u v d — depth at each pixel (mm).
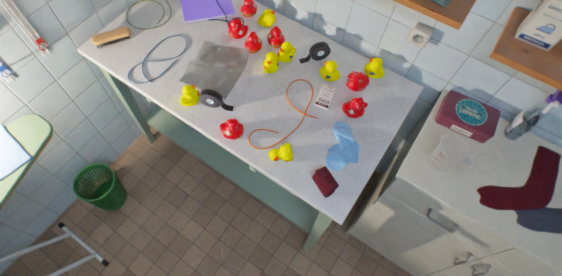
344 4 1370
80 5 1413
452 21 895
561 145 1266
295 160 1247
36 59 1376
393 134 1306
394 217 1439
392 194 1308
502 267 1231
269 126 1310
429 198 1180
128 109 1877
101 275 1853
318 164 1241
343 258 1919
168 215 2010
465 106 1252
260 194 1852
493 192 1153
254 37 1410
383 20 1319
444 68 1318
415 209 1289
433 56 1307
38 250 1905
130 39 1499
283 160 1246
